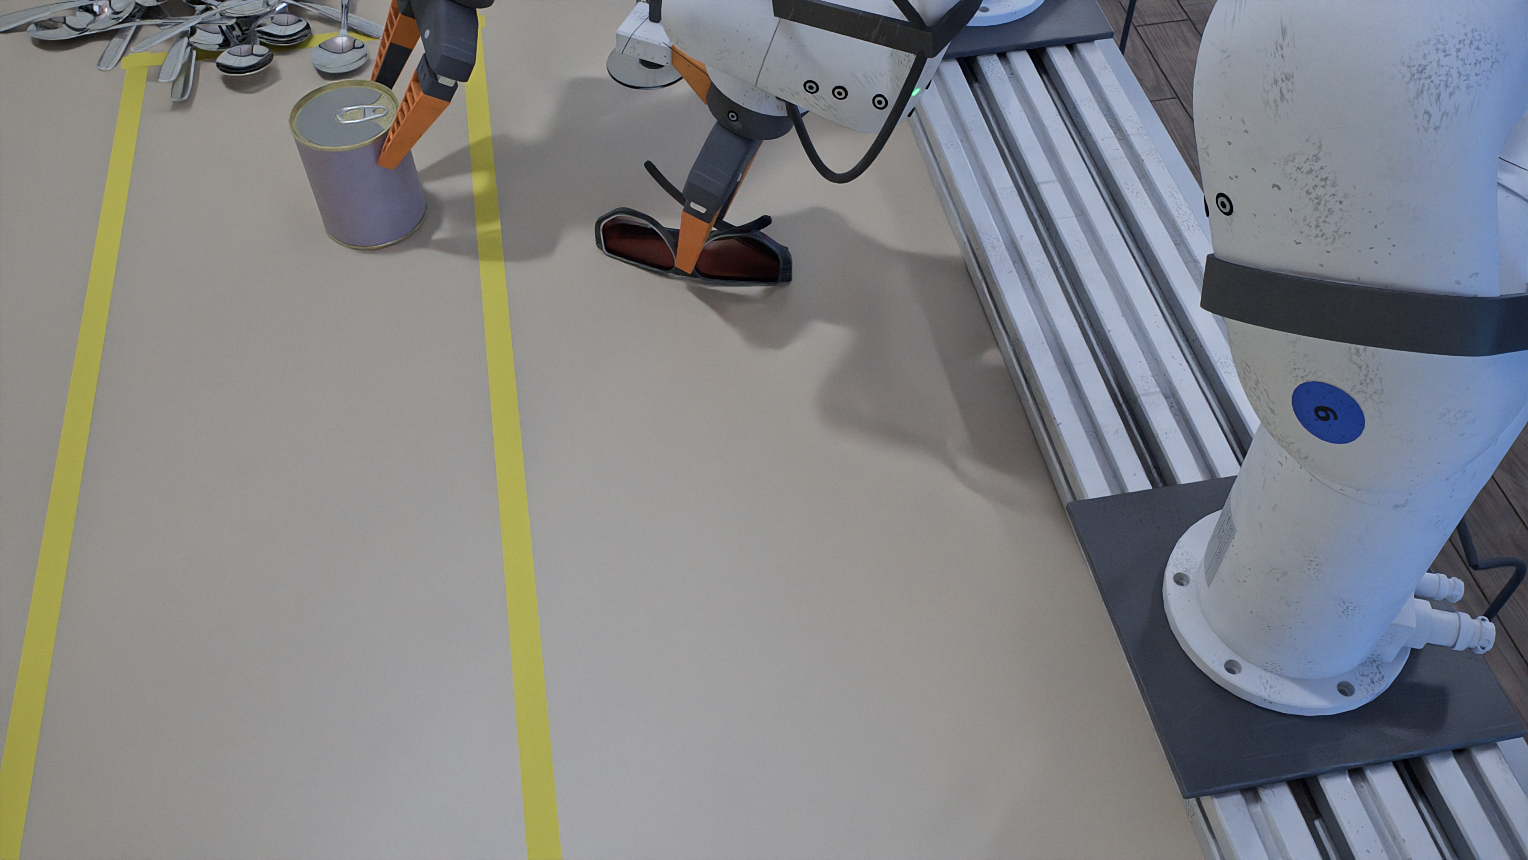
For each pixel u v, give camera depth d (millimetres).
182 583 800
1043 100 1011
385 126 924
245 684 758
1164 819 703
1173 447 805
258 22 1134
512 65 1111
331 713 746
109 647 773
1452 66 381
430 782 720
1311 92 401
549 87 1092
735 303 939
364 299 945
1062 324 868
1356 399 454
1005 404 879
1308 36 395
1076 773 719
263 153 1044
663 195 1010
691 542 814
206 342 921
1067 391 834
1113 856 691
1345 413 460
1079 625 776
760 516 826
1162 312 911
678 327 925
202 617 785
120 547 816
